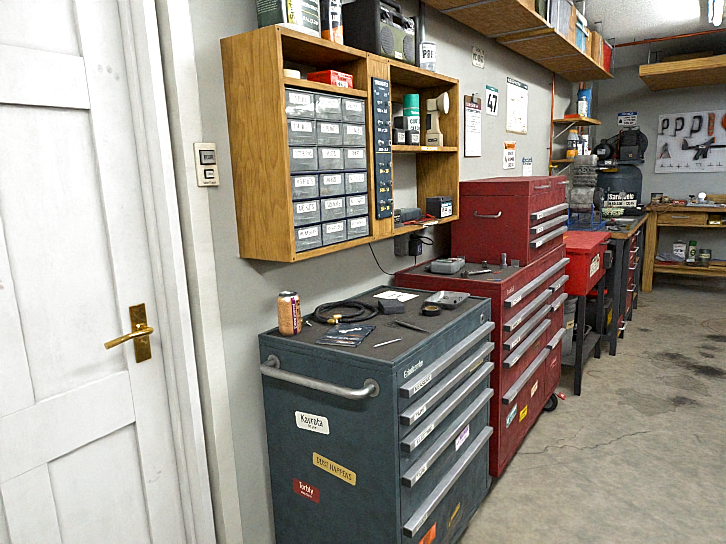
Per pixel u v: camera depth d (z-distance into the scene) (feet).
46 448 3.598
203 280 4.264
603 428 8.550
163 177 3.903
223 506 4.667
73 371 3.755
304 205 4.366
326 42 4.387
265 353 4.737
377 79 5.050
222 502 4.654
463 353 4.919
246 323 4.747
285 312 4.643
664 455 7.713
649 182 17.906
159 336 4.288
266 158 4.181
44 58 3.379
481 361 5.612
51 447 3.626
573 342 10.950
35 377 3.539
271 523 5.281
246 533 4.982
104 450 4.009
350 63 5.023
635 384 10.158
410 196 7.200
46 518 3.638
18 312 3.415
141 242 4.077
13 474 3.432
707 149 16.621
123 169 3.900
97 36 3.654
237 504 4.816
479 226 7.192
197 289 4.242
